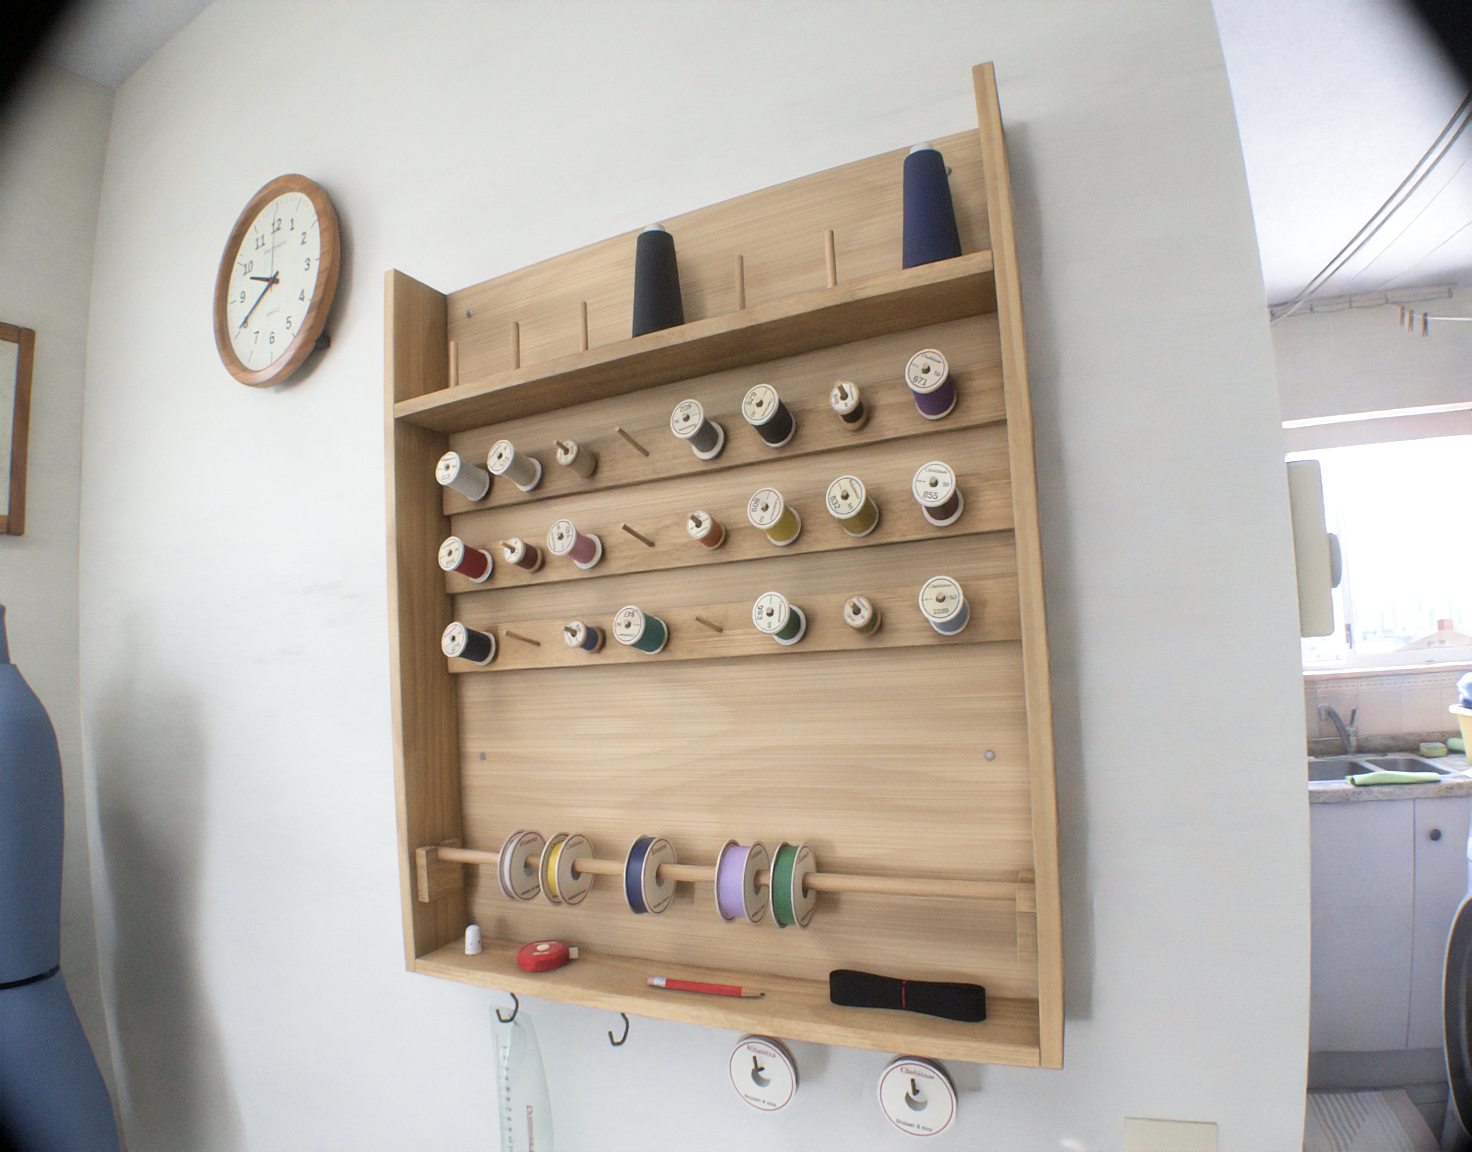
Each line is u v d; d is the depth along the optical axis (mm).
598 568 735
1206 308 545
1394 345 2455
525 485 756
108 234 1202
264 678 968
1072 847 578
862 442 632
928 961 614
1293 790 517
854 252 649
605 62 768
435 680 793
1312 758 2605
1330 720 2651
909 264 573
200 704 1031
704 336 619
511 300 800
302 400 947
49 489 1155
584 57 779
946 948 609
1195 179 547
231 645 1000
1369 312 2489
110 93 1225
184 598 1052
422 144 873
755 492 683
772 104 690
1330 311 2501
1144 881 557
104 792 1153
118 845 1133
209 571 1026
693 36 726
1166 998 547
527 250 802
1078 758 578
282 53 1004
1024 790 587
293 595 946
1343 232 2051
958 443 612
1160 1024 548
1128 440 567
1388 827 2097
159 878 1079
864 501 582
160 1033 1087
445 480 749
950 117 624
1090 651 576
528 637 767
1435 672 2493
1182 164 550
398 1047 863
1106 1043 563
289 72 993
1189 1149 531
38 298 1131
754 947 676
